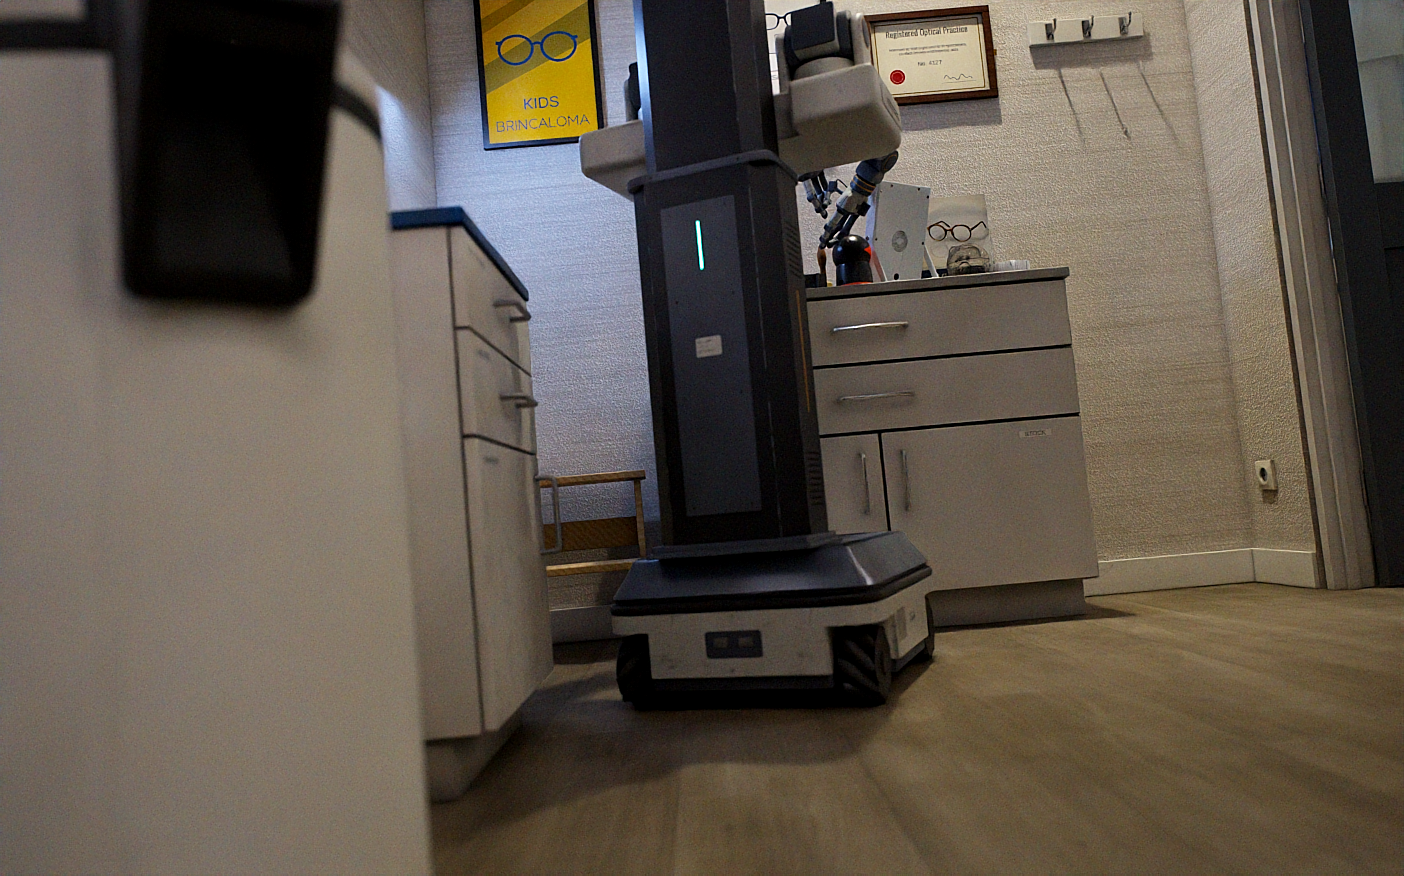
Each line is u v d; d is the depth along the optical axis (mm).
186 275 603
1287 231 2672
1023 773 1202
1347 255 2623
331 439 681
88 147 606
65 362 592
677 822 1129
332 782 650
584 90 3048
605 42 3073
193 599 604
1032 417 2543
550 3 3068
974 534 2506
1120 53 3077
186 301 616
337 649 665
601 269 3020
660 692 1816
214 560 613
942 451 2521
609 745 1544
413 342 1336
